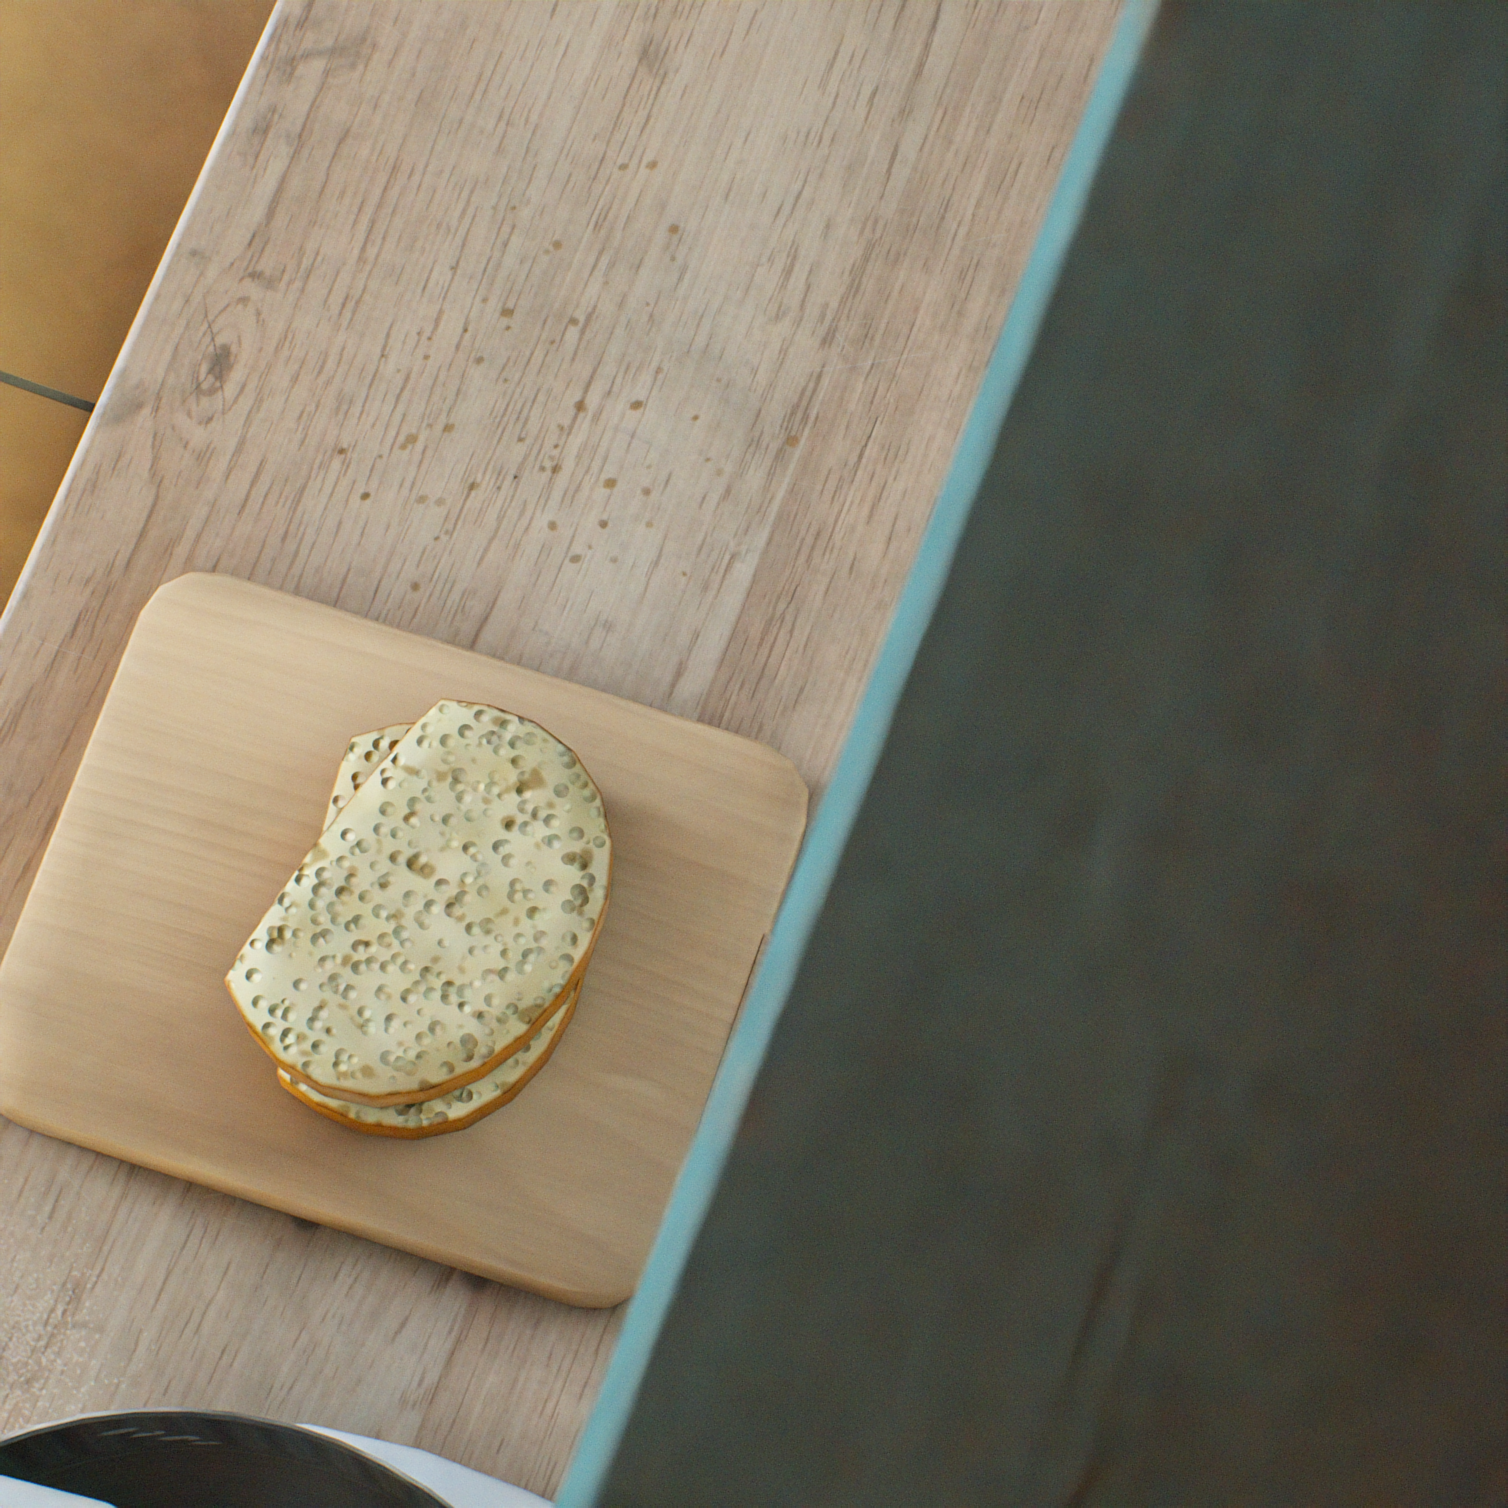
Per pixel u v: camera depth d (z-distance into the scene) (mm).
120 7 2153
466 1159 1088
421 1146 1089
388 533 1157
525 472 1163
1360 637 201
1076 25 1206
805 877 198
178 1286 1094
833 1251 192
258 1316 1092
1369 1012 195
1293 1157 193
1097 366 205
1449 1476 189
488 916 1076
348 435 1165
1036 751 199
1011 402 204
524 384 1171
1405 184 208
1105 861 197
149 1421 902
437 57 1200
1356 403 204
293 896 1077
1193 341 205
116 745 1120
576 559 1156
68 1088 1092
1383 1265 192
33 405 2087
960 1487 189
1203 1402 190
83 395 2089
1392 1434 190
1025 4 1208
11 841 1129
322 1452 911
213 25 2151
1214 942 196
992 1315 191
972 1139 193
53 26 2149
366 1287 1095
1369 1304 191
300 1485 956
